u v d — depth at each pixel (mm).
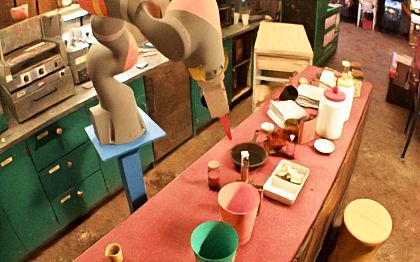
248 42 3537
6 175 1458
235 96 3599
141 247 869
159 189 2440
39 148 1635
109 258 826
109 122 1269
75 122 1829
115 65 1159
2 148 1386
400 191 2205
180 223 955
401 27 8094
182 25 595
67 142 1813
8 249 1534
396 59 3928
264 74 3994
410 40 6722
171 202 1038
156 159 2689
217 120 3353
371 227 1472
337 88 1243
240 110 3531
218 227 763
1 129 1502
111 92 1215
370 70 4717
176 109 2724
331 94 1256
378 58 5353
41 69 1620
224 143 1335
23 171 1563
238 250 855
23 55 1568
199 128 3185
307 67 2126
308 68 2109
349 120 1468
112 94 1218
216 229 767
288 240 872
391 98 3608
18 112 1552
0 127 1490
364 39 6632
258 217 964
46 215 1783
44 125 1610
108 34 971
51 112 1705
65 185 1878
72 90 1866
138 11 659
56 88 1730
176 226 944
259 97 2722
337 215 2087
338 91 1283
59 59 1736
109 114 1255
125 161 1418
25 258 1733
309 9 3996
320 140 1287
